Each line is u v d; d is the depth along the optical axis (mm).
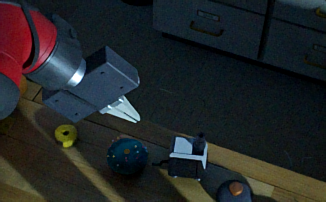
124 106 999
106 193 1133
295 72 2561
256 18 2352
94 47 2671
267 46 2428
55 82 896
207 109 2464
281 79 2574
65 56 883
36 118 1240
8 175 1153
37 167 1166
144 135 1218
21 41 809
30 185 1141
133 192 1135
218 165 1177
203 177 1144
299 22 2286
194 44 2676
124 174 1147
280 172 1169
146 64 2613
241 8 2359
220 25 2447
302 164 2306
